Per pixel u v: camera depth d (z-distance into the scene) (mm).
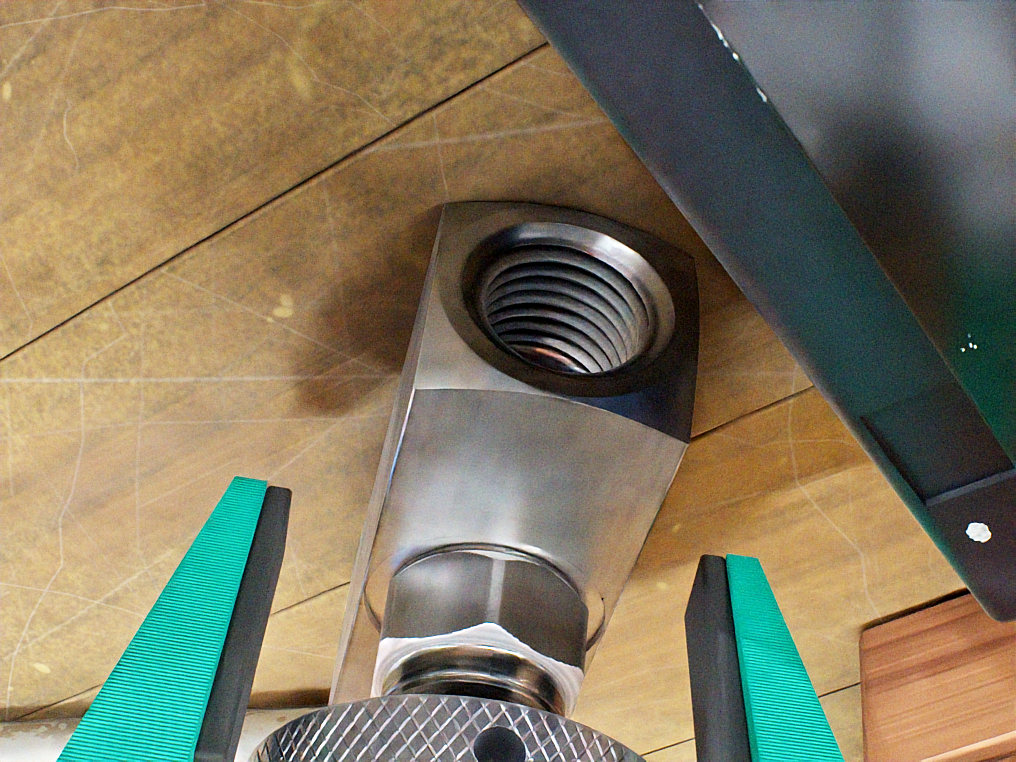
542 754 113
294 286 142
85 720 107
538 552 134
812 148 63
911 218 65
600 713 183
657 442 123
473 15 122
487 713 114
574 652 131
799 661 127
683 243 135
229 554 127
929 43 59
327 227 137
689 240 135
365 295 142
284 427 154
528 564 133
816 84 61
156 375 151
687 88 75
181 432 156
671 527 160
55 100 130
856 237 81
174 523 165
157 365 150
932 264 66
